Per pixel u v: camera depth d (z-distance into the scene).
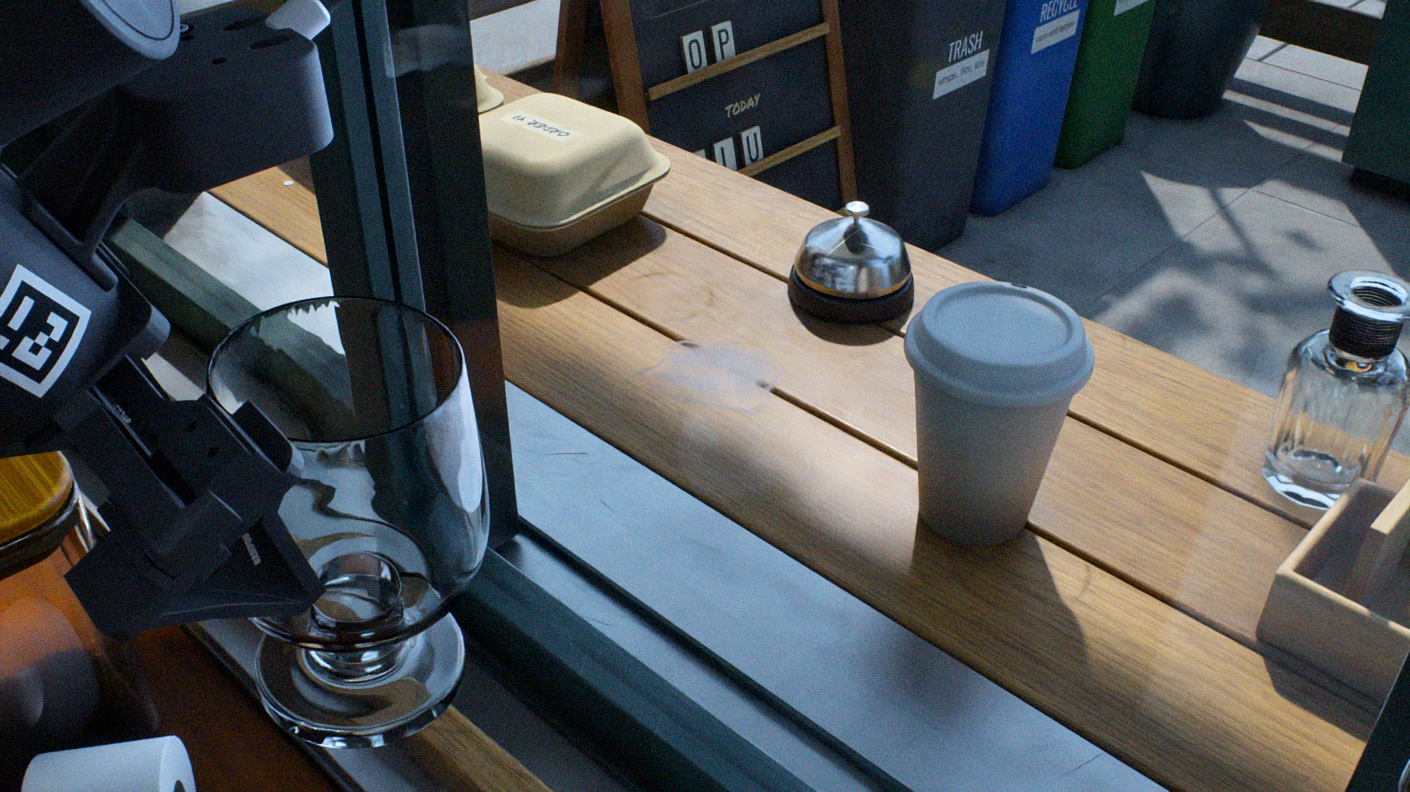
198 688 0.639
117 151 0.310
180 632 0.670
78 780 0.517
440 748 0.566
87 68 0.248
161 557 0.279
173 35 0.269
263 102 0.313
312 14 0.332
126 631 0.297
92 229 0.309
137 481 0.291
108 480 0.295
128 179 0.309
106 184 0.309
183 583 0.301
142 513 0.285
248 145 0.315
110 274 0.317
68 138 0.306
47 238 0.302
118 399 0.321
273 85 0.312
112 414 0.318
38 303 0.296
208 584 0.345
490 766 0.558
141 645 0.662
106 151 0.313
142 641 0.665
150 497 0.287
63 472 0.527
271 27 0.330
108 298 0.318
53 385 0.305
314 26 0.334
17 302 0.291
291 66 0.313
